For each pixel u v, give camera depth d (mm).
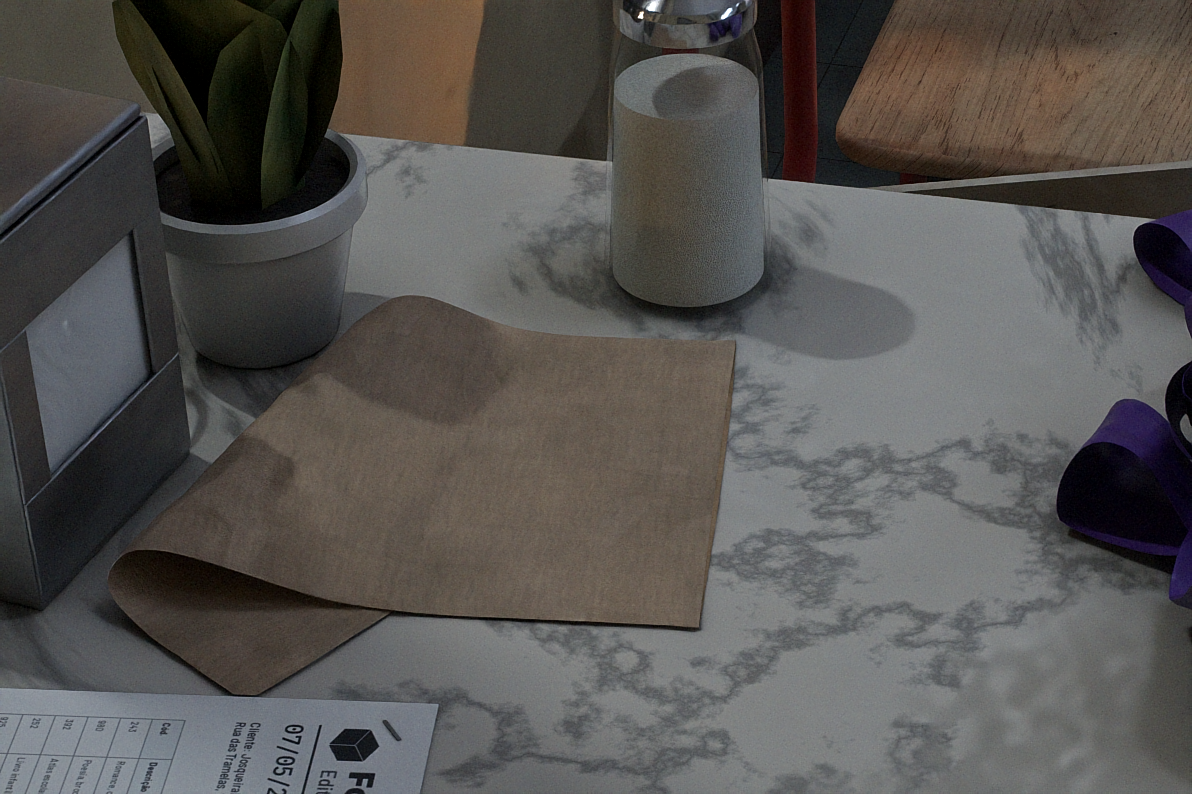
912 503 973
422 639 918
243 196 1028
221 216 1025
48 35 1365
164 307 970
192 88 1005
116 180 923
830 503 975
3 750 875
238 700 893
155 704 892
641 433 1012
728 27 1019
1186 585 910
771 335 1068
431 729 878
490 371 1040
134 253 950
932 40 1905
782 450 1003
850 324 1072
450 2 1932
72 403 932
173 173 1056
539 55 2150
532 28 2122
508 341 1059
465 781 859
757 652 907
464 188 1171
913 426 1013
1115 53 1880
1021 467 990
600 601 929
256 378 1053
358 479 973
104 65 1429
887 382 1038
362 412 998
